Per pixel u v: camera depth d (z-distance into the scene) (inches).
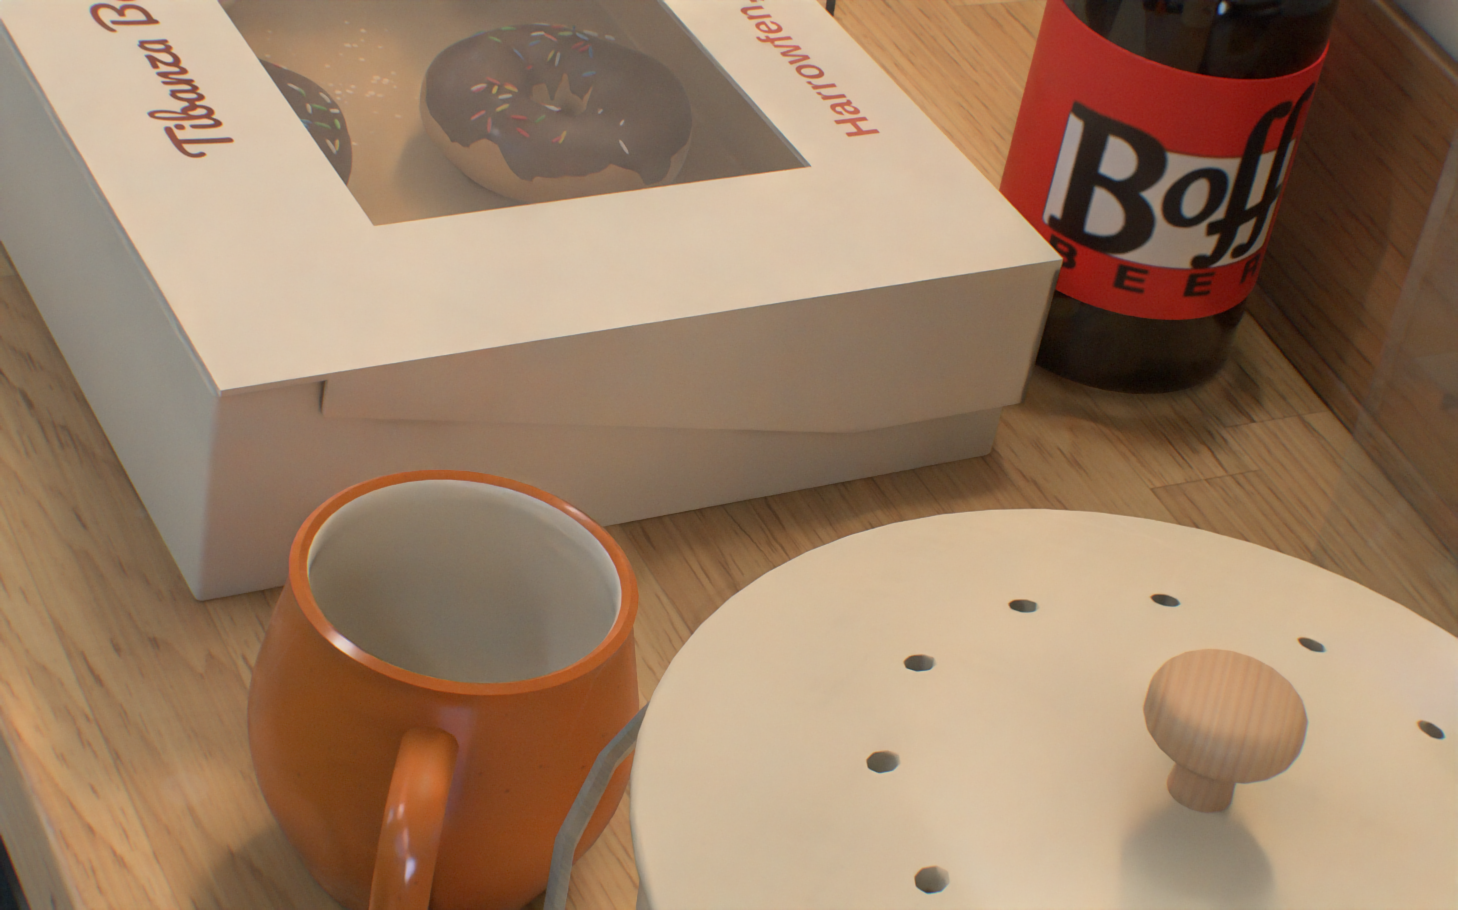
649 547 36.14
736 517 36.84
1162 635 23.10
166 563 34.51
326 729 29.03
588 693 29.17
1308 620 23.84
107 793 31.56
